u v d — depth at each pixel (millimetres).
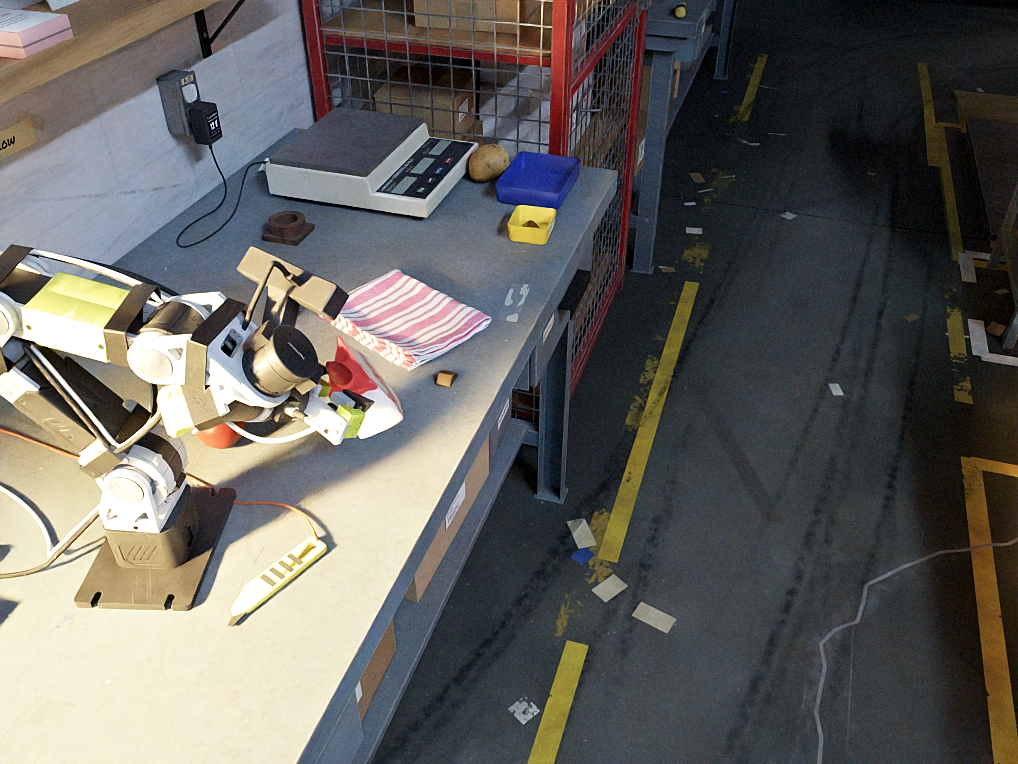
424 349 1314
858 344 2942
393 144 1759
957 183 3908
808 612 2084
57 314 816
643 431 2593
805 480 2433
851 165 4055
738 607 2095
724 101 4688
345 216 1705
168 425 856
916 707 1889
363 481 1133
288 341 849
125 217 1574
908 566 2194
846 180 3931
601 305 2928
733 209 3709
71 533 1019
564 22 1798
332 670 914
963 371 2825
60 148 1404
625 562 2203
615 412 2662
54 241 1428
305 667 917
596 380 2786
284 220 1649
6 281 837
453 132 2027
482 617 2072
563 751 1810
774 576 2169
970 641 2021
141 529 970
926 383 2776
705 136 4318
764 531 2285
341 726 952
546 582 2153
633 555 2221
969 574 2175
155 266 1556
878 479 2437
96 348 831
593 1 2030
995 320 3055
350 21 2024
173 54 1613
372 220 1692
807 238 3512
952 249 3444
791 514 2333
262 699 887
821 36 5577
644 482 2426
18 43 1060
